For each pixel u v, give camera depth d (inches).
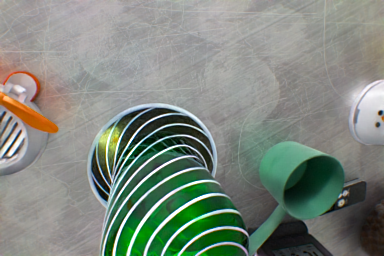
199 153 10.36
